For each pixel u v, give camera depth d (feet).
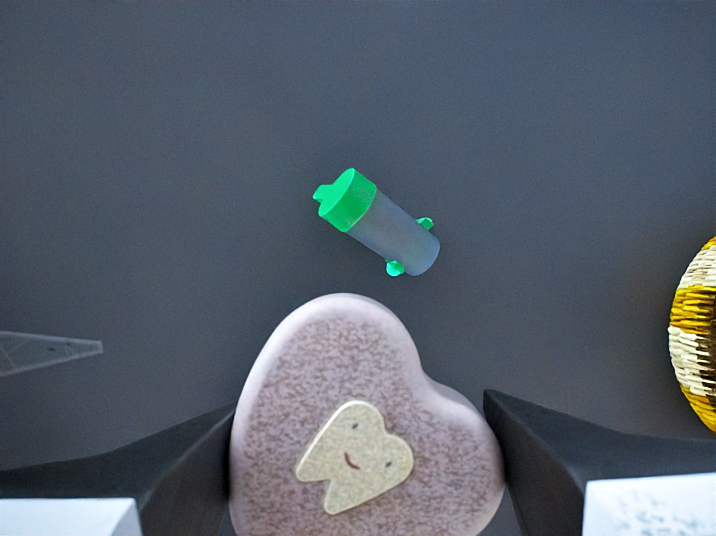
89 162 1.119
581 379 1.207
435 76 1.193
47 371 1.101
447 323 1.182
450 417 0.342
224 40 1.151
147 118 1.133
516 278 1.199
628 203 1.228
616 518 0.193
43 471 0.260
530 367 1.197
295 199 1.158
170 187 1.134
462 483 0.342
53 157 1.113
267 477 0.344
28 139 1.109
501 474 0.344
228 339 1.138
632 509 0.197
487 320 1.190
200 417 0.367
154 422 1.119
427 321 1.178
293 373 0.343
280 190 1.155
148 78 1.135
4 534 0.198
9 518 0.208
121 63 1.130
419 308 1.177
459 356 1.182
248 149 1.151
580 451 0.257
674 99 1.245
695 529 0.183
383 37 1.184
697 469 0.230
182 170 1.137
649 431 1.220
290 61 1.164
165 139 1.135
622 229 1.225
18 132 1.107
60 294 1.108
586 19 1.229
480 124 1.199
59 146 1.114
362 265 1.168
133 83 1.132
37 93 1.112
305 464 0.341
